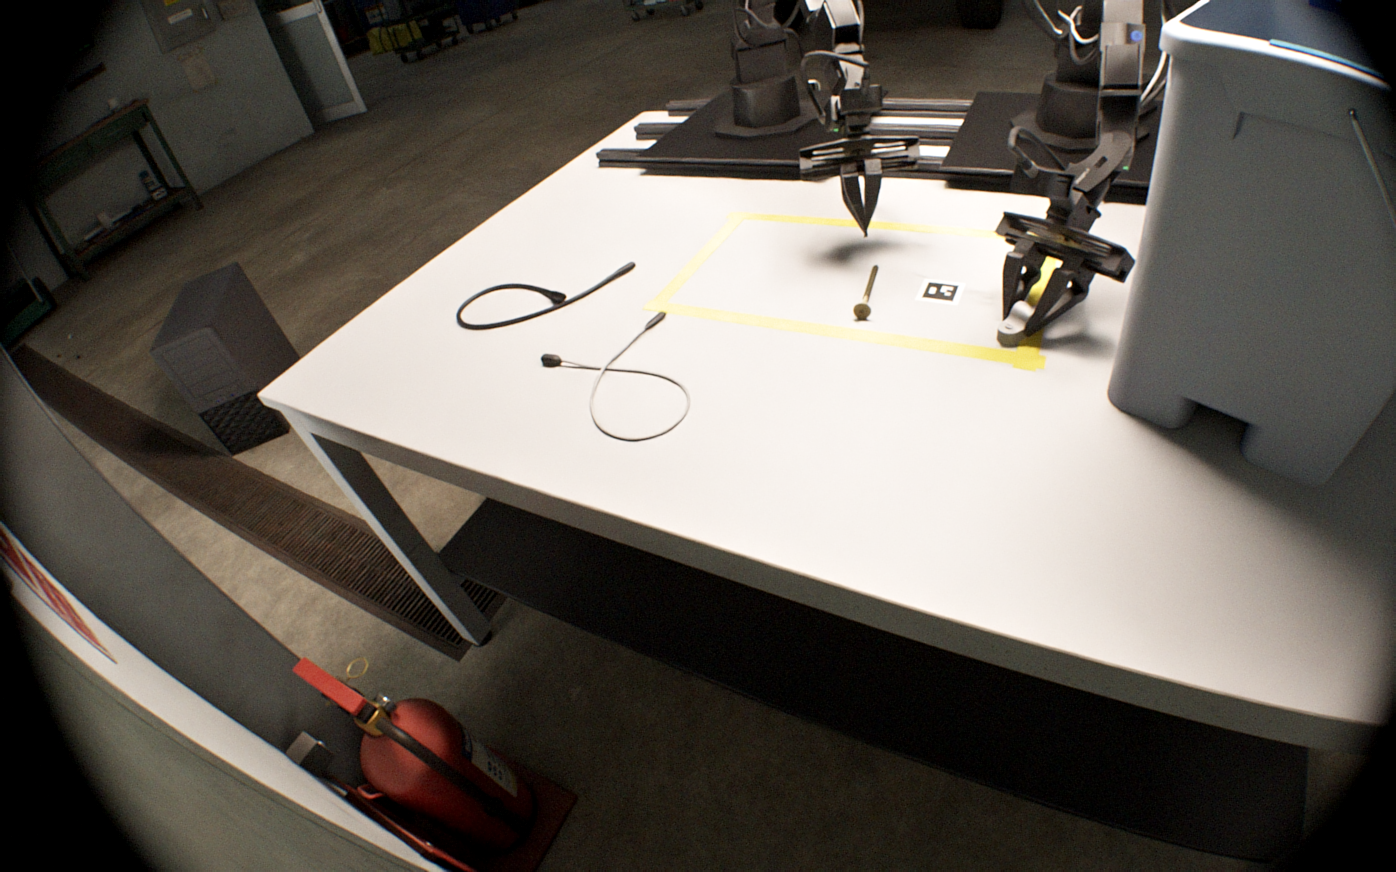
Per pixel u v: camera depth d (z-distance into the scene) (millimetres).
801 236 931
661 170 1216
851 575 503
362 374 841
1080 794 735
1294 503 475
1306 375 435
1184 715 432
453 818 851
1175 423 551
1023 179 593
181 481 1886
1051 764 769
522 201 1212
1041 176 576
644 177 1202
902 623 513
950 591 478
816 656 936
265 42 4812
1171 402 538
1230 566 448
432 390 785
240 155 4868
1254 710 380
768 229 964
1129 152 612
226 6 4410
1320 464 463
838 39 813
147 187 4186
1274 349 444
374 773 766
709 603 1031
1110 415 582
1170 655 410
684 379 722
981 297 751
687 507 581
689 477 608
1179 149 417
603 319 845
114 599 595
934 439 596
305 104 5453
